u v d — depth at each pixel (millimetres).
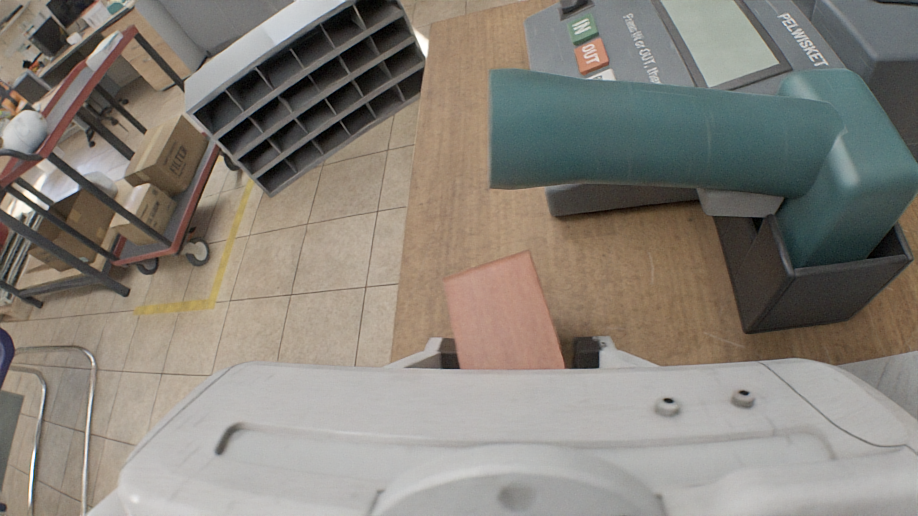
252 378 128
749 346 192
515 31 375
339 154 1784
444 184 309
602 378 116
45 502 1449
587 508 64
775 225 146
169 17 2627
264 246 1670
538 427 97
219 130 1475
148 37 2544
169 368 1542
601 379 115
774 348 186
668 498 68
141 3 2375
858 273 130
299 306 1462
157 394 1502
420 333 259
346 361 1299
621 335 219
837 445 70
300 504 75
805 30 171
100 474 1413
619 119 122
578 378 117
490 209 285
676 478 77
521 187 147
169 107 2816
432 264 280
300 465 91
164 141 1644
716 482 60
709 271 217
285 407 112
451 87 361
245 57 1399
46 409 1735
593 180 142
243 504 75
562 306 238
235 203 1883
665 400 96
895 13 133
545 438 93
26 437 1704
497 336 160
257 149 1802
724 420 89
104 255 1627
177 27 2707
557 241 258
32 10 2778
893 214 111
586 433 93
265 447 98
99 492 1372
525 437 94
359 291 1407
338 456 94
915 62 122
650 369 118
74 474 1463
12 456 1684
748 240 173
